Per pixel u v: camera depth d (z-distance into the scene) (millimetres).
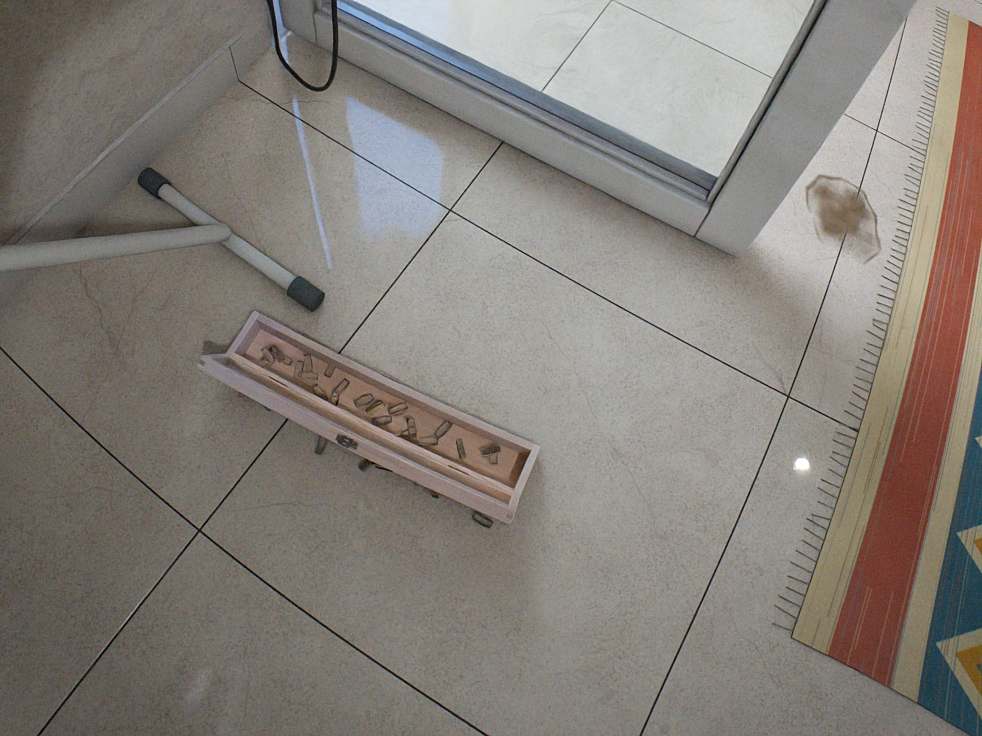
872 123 1415
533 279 1133
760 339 1100
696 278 1161
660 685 771
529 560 864
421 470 831
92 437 886
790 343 1099
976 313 1150
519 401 1006
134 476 863
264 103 1290
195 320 1021
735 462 971
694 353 1077
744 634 816
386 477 915
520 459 948
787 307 1140
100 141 1062
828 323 1126
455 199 1210
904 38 1593
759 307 1136
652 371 1053
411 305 1083
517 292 1116
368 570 833
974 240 1249
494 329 1073
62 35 909
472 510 900
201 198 1153
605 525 902
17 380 915
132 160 1136
